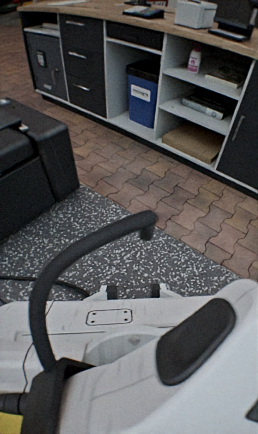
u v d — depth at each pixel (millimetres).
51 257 331
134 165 1811
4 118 289
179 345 78
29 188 318
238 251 1438
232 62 1689
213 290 330
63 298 299
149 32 1267
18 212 325
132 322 159
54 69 1883
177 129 1872
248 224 1580
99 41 1473
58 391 76
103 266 333
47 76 1987
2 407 101
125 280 324
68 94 1987
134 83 1700
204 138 1838
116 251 350
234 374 64
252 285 78
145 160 1863
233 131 1428
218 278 342
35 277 306
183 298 193
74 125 2056
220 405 62
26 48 1862
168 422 58
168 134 1813
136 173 1758
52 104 2254
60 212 381
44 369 84
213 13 1200
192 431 59
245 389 65
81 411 69
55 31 1657
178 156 1864
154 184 1709
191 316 84
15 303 176
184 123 1943
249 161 1504
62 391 82
